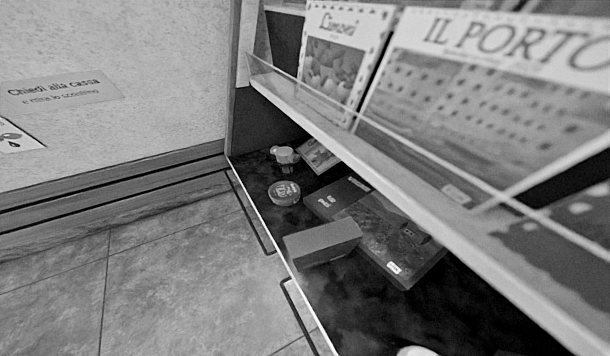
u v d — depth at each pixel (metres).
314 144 0.745
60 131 0.534
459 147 0.199
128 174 0.709
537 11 0.154
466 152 0.195
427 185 0.242
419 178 0.248
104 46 0.445
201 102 0.633
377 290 0.427
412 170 0.253
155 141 0.669
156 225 0.946
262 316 0.678
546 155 0.151
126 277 0.779
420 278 0.442
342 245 0.352
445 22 0.176
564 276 0.159
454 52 0.178
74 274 0.791
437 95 0.201
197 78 0.574
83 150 0.596
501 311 0.395
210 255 0.835
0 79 0.419
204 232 0.914
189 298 0.722
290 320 0.669
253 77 0.546
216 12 0.480
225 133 0.709
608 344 0.137
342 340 0.368
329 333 0.376
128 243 0.882
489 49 0.158
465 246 0.194
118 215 0.892
